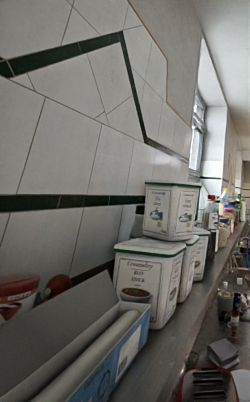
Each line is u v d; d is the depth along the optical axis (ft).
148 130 3.311
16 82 1.498
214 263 3.120
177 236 1.935
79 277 2.063
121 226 2.708
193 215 2.092
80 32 2.007
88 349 1.083
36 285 1.205
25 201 1.576
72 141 1.957
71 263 1.991
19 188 1.534
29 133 1.588
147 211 2.112
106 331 1.225
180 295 1.943
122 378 1.140
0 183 1.421
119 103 2.603
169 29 4.007
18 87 1.508
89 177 2.169
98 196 2.301
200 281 2.452
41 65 1.660
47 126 1.721
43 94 1.682
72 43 1.930
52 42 1.742
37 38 1.625
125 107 2.724
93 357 1.034
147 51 3.205
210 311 7.188
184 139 4.930
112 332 1.208
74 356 1.094
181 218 1.982
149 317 1.431
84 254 2.134
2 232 1.443
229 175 12.846
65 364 1.040
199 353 5.300
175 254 1.673
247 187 25.321
